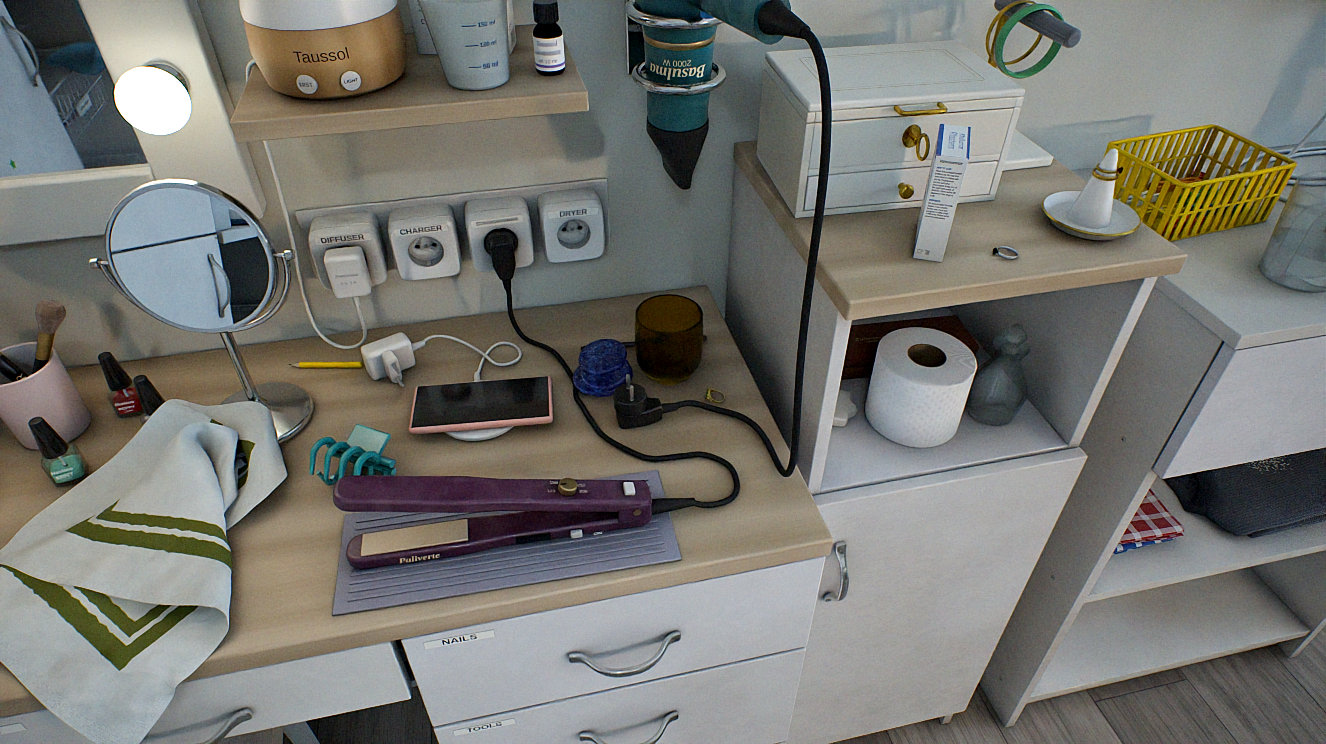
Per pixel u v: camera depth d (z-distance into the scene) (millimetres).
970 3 953
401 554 744
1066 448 984
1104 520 1092
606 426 900
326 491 827
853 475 943
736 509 809
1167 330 940
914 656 1195
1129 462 1031
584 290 1083
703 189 1028
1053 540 1207
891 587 1058
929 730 1416
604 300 1087
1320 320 863
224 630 697
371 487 705
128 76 721
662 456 857
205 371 974
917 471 948
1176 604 1511
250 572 751
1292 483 1291
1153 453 989
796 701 1200
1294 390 929
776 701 971
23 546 770
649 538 777
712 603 807
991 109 808
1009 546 1060
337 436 888
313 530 789
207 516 763
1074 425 965
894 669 1207
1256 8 1045
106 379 884
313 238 898
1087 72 1048
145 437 860
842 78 820
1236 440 968
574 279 1069
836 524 941
